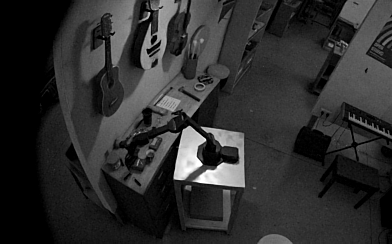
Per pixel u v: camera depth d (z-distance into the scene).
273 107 3.538
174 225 1.783
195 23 1.703
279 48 4.938
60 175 1.129
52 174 1.028
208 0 1.688
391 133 2.974
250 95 3.476
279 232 2.302
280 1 5.639
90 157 0.837
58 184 1.062
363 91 2.993
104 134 0.962
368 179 2.679
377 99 3.059
